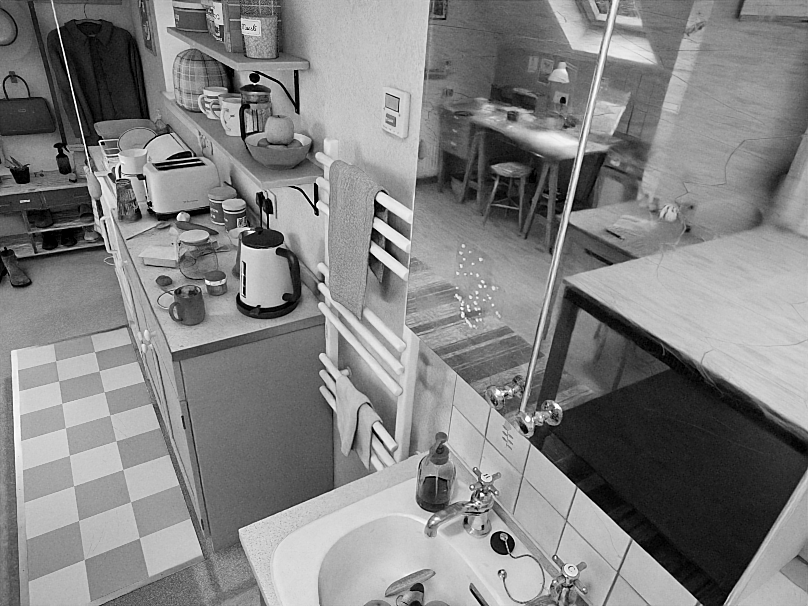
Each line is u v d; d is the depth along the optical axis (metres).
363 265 1.245
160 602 1.823
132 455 2.342
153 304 1.706
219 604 1.829
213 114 1.879
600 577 0.949
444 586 1.101
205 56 2.003
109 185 2.599
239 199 2.166
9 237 3.860
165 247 1.954
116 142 3.000
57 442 2.379
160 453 2.361
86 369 2.800
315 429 1.958
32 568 1.894
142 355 2.674
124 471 2.268
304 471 2.031
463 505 1.028
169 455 2.355
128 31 3.668
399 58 1.131
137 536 2.021
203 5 1.804
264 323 1.653
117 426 2.479
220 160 2.525
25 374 2.740
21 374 2.738
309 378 1.830
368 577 1.124
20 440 2.375
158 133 3.302
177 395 1.625
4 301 3.286
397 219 1.283
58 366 2.807
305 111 1.592
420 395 1.380
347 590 1.096
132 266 1.984
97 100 3.717
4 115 3.446
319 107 1.506
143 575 1.896
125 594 1.839
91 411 2.549
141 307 2.054
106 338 3.032
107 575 1.888
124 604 1.810
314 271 1.818
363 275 1.255
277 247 1.611
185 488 2.217
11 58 3.377
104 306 3.304
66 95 3.581
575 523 0.973
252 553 1.036
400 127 1.155
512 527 1.119
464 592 1.057
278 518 1.104
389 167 1.262
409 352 1.226
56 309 3.247
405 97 1.120
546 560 1.060
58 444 2.369
